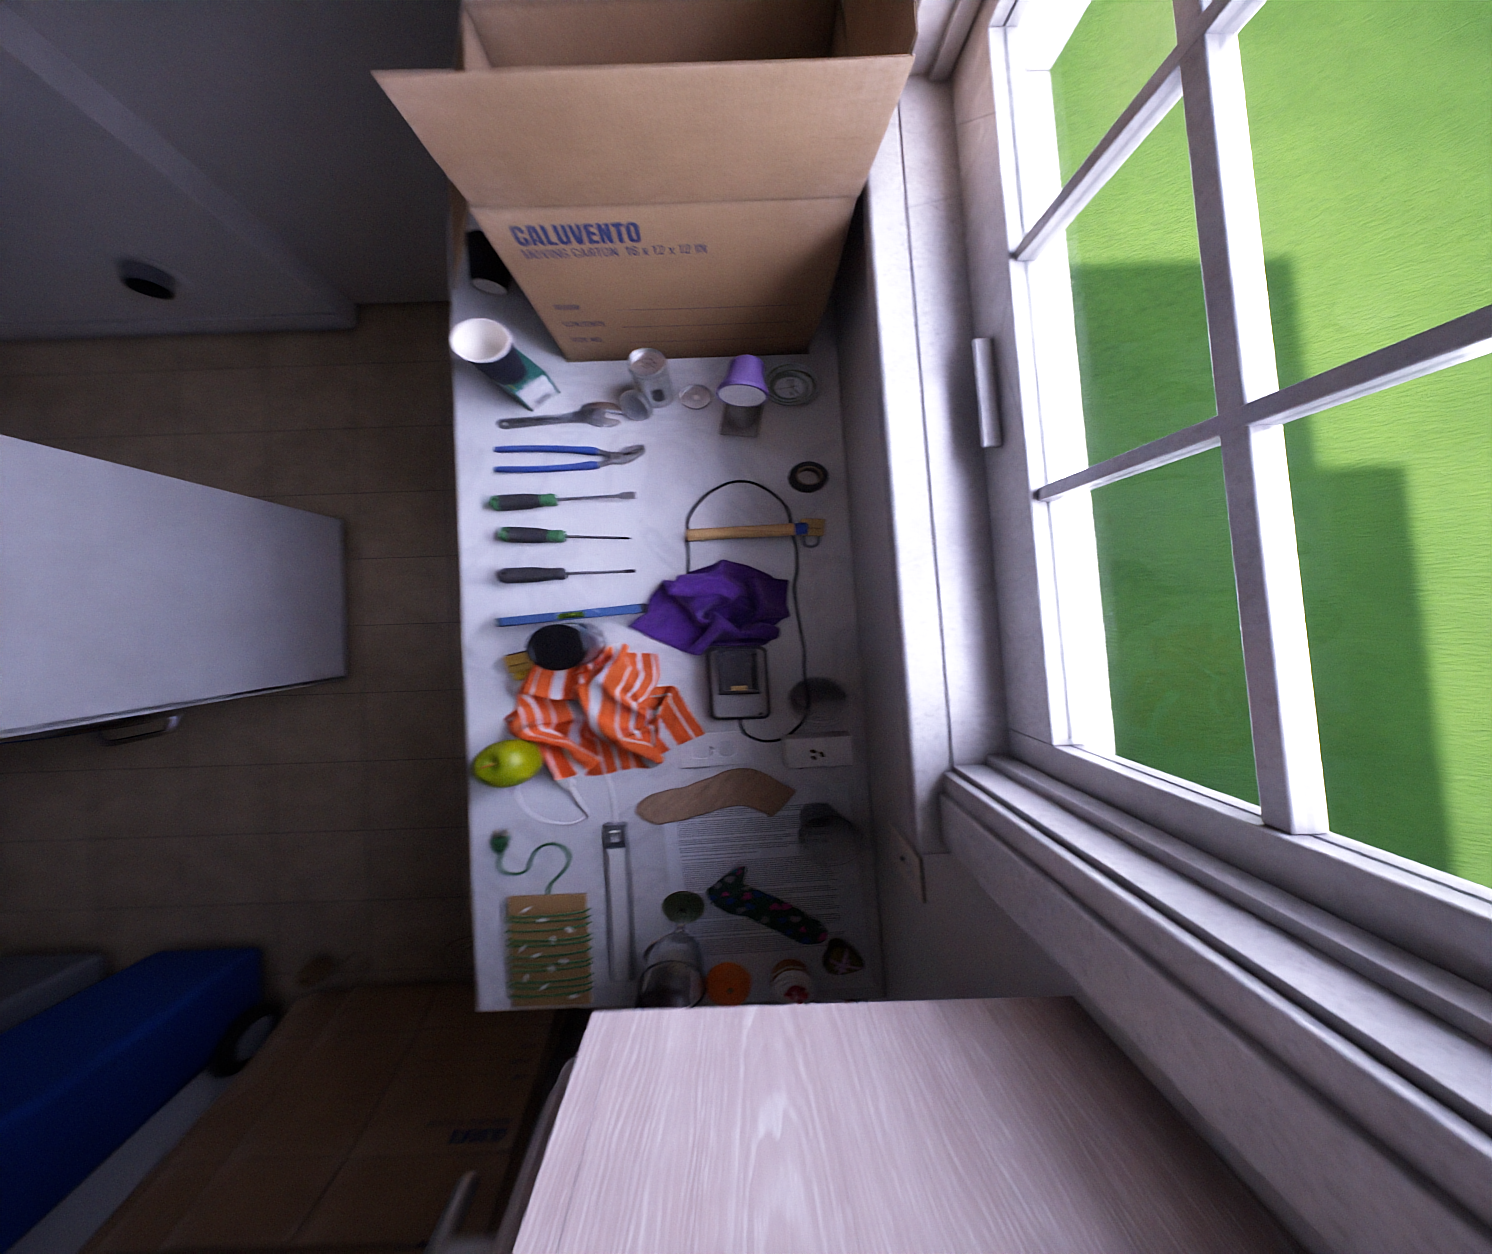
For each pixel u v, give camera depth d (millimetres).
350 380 1773
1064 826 356
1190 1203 219
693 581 768
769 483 830
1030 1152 242
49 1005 1522
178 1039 1397
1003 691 506
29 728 921
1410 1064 168
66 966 1594
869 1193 227
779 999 750
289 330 1777
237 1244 1088
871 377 681
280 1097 1362
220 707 1722
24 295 1563
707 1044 309
